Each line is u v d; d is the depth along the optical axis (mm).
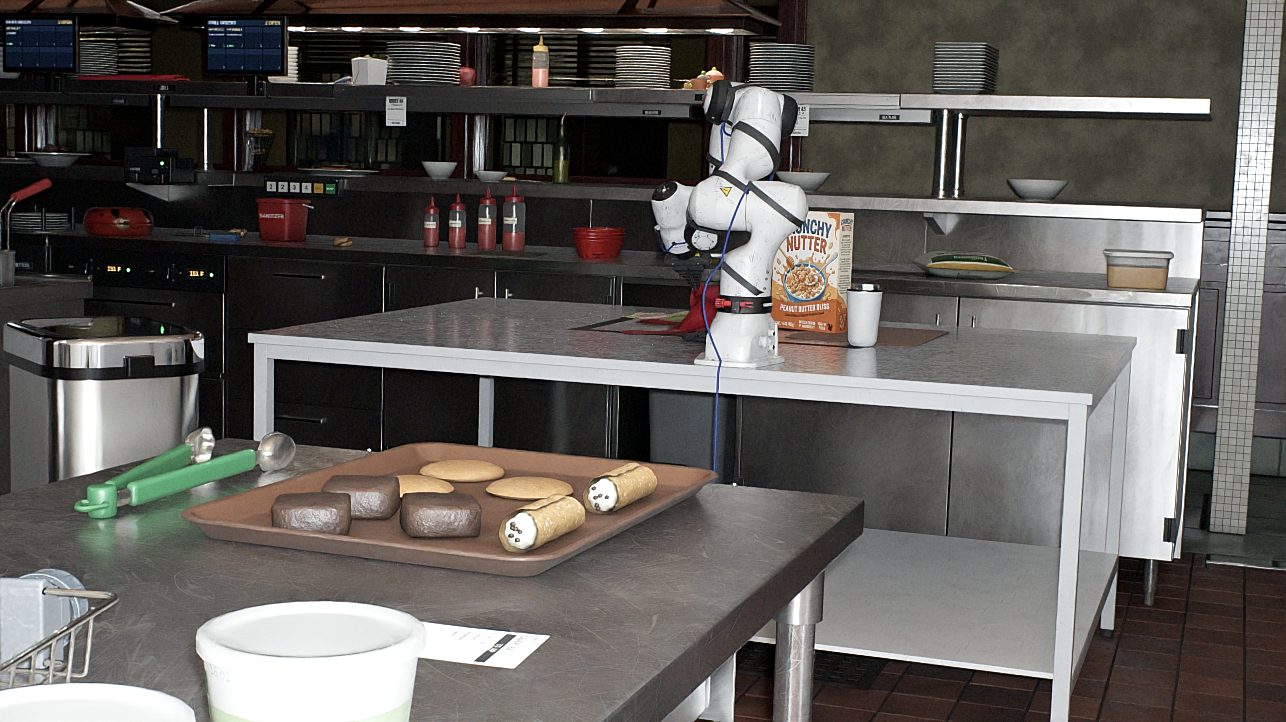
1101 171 7336
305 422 5751
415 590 1323
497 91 6061
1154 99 5354
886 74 7596
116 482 1585
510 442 5511
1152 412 4846
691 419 5413
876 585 4175
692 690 1210
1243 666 4409
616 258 5592
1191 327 5126
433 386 5581
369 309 5630
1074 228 5618
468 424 5553
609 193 5819
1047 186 5627
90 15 6717
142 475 1642
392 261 5557
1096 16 7280
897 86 7585
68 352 3261
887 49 7584
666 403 5433
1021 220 5672
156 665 1112
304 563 1398
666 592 1340
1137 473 4876
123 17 6769
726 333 3651
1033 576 4317
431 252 5610
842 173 7705
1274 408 7211
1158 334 4820
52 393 3296
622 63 6222
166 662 1119
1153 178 7269
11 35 6627
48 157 6688
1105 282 5126
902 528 5116
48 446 3318
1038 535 4986
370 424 5671
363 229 6475
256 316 5773
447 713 1034
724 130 3893
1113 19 7258
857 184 7687
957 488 5050
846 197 5553
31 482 3417
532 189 5910
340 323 4281
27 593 1090
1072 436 3392
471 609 1272
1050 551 4608
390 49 6274
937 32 7505
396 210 6421
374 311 5625
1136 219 5264
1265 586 5266
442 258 5497
